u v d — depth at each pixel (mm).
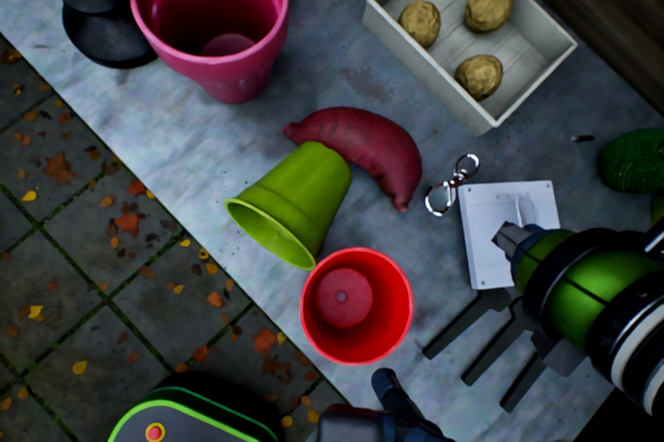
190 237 1223
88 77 419
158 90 424
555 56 457
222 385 1167
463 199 412
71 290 1169
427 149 442
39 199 1198
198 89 428
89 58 415
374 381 232
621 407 648
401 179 376
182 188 411
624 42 446
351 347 339
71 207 1204
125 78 422
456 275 424
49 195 1203
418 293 417
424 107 449
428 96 452
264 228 405
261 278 404
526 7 440
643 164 392
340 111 367
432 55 457
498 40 467
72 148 1230
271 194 317
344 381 397
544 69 455
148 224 1217
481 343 415
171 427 904
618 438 610
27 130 1225
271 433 1004
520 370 415
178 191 410
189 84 428
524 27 460
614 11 430
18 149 1215
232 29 422
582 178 454
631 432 602
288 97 436
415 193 433
